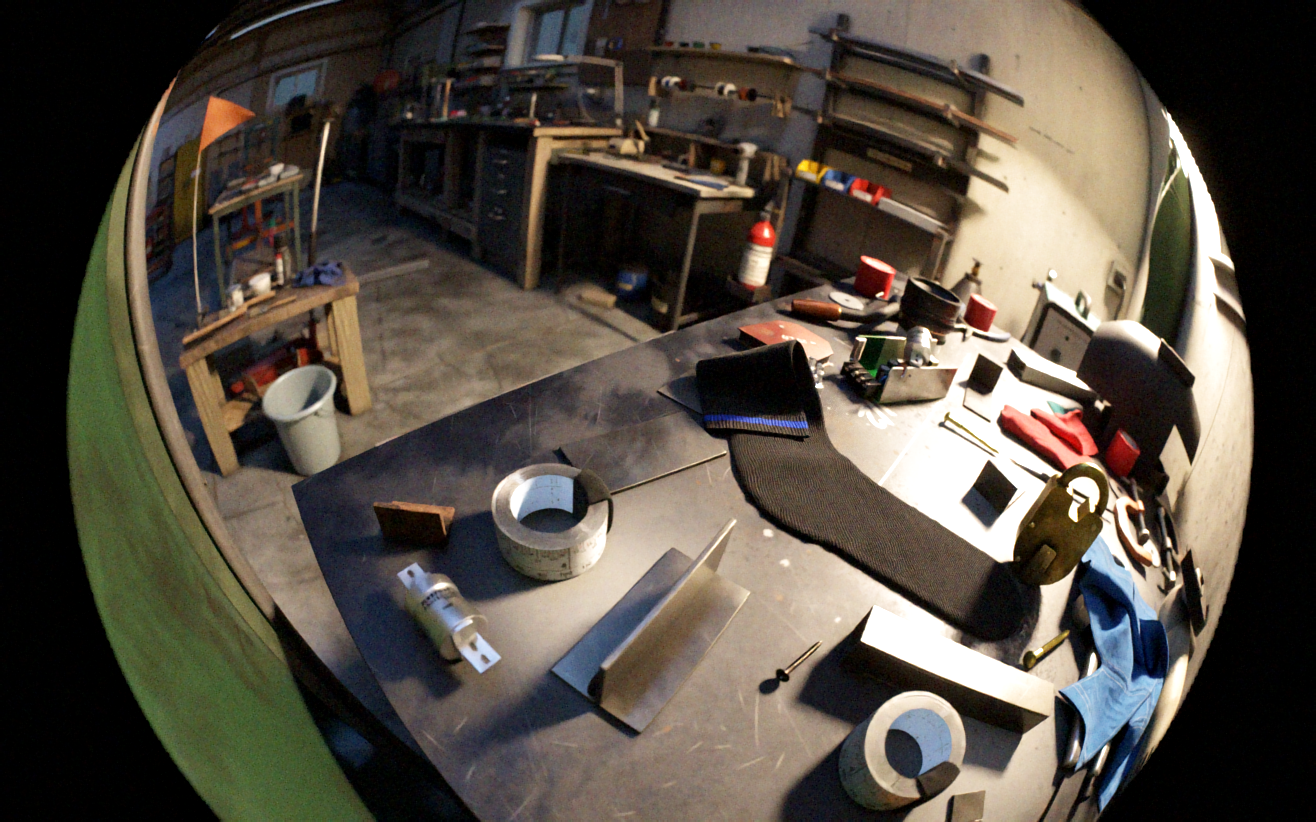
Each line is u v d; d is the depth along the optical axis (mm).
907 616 247
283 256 1176
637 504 295
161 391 110
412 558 233
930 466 370
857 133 1634
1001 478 328
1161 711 89
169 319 1892
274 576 959
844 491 325
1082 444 456
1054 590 264
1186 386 328
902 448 384
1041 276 1349
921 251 1710
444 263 2770
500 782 149
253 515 1085
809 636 234
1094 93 734
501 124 2185
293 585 965
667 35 2039
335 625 925
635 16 2068
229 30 1730
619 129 2327
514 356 2008
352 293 1312
